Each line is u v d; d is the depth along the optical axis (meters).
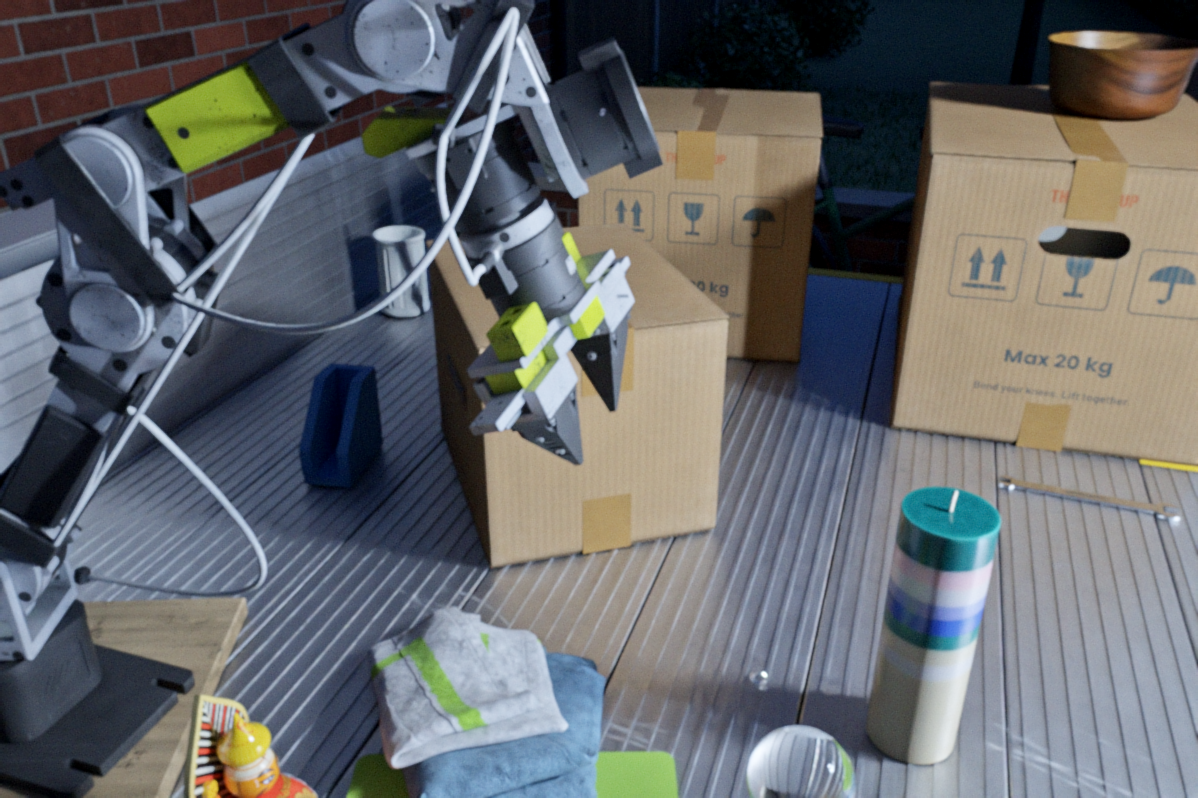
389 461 1.134
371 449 1.129
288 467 1.125
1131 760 0.745
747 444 1.173
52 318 0.597
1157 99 1.166
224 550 0.981
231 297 1.268
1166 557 0.980
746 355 1.380
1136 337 1.078
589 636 0.868
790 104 1.421
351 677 0.824
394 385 1.309
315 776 0.732
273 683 0.816
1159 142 1.096
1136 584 0.936
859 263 3.314
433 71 0.536
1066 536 1.006
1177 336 1.067
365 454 1.112
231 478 1.103
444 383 1.113
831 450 1.161
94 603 0.879
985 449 1.163
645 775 0.726
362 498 1.067
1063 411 1.136
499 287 0.595
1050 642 0.864
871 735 0.760
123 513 1.039
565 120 0.563
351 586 0.932
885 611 0.719
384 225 1.603
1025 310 1.100
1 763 0.705
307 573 0.950
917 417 1.188
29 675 0.711
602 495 0.953
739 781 0.727
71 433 0.626
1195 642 0.864
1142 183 1.013
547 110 0.553
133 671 0.788
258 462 1.134
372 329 1.479
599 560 0.969
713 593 0.924
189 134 0.547
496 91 0.508
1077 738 0.764
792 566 0.961
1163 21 12.326
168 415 1.187
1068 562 0.967
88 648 0.761
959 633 0.687
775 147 1.249
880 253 3.279
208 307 0.622
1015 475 1.111
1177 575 0.949
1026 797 0.716
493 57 0.530
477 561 0.965
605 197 1.316
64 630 0.734
